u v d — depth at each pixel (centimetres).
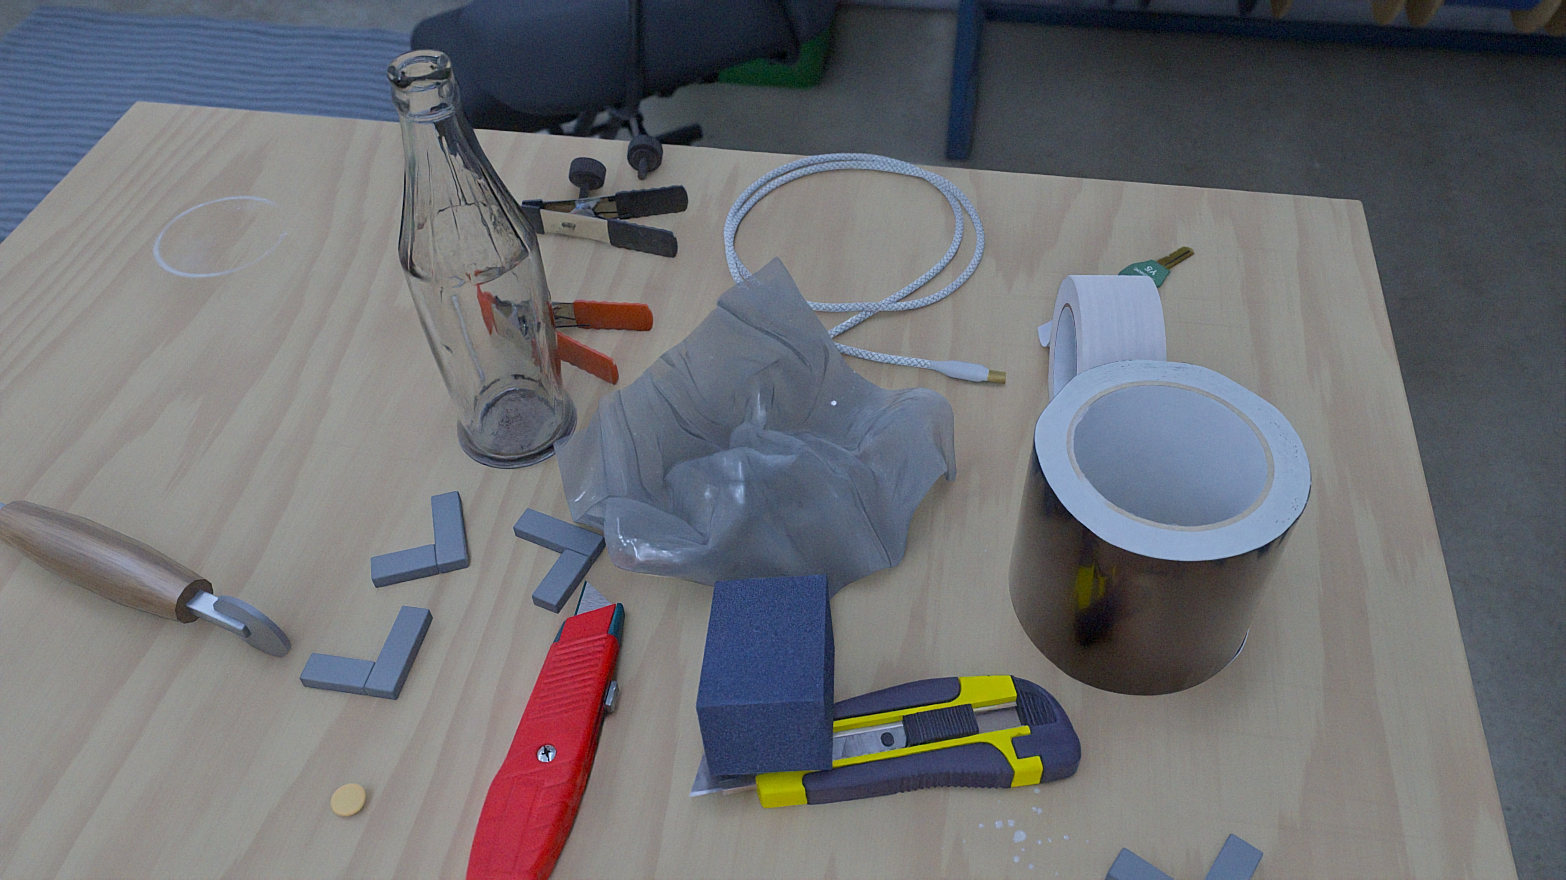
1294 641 55.3
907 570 58.5
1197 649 51.0
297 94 246.8
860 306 69.9
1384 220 211.7
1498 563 162.4
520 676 55.1
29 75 254.3
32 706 54.7
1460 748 51.6
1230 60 247.6
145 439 65.6
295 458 64.4
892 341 69.3
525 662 55.6
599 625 54.9
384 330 71.0
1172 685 53.0
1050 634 53.5
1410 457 62.5
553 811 48.6
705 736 47.9
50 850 50.1
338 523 61.4
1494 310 195.6
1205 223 75.7
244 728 53.7
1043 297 71.5
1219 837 49.2
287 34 262.4
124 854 49.9
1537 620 156.3
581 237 76.2
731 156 81.8
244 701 54.6
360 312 72.1
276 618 57.6
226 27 264.8
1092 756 51.7
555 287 73.2
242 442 65.3
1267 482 48.5
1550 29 216.3
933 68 248.5
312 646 56.5
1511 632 155.2
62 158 233.4
